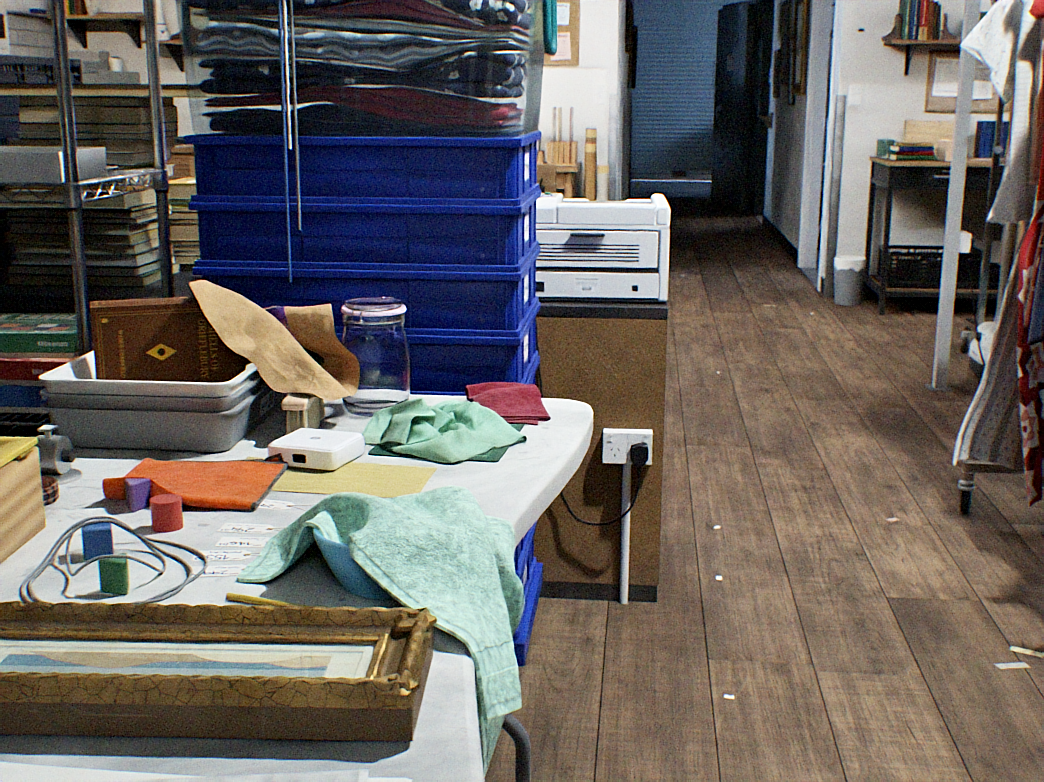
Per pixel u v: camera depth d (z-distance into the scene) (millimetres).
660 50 17081
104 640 1046
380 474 1581
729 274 8531
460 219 2269
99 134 2939
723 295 7653
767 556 3355
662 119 17292
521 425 1813
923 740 2406
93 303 1748
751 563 3305
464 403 1777
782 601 3059
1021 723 2472
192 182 3238
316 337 1831
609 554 3033
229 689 926
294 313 1843
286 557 1274
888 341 6257
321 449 1585
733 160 12934
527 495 1509
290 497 1497
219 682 927
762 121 12474
